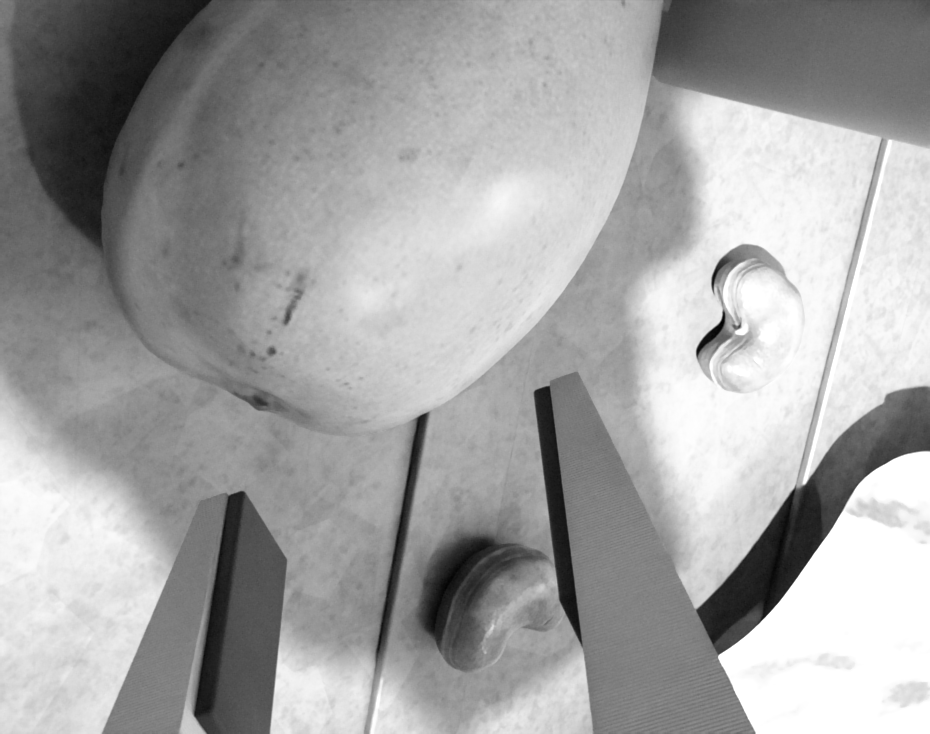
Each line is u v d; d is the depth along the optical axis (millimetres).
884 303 365
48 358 244
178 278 202
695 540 356
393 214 201
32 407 245
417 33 205
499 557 301
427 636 310
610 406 324
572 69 216
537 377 309
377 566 299
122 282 212
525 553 304
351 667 304
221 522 156
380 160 200
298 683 297
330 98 199
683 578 358
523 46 211
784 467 367
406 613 304
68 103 232
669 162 312
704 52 262
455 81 205
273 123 198
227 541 153
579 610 123
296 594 289
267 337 203
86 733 271
